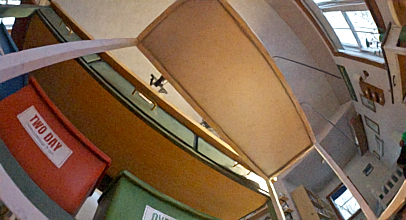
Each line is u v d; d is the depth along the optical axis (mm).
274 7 1999
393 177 851
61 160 284
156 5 2041
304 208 1904
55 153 280
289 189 2629
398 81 548
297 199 2173
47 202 152
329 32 1612
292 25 2061
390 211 99
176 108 833
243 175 815
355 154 2983
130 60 2297
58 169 259
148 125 666
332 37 1631
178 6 582
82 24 2067
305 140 793
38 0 1567
